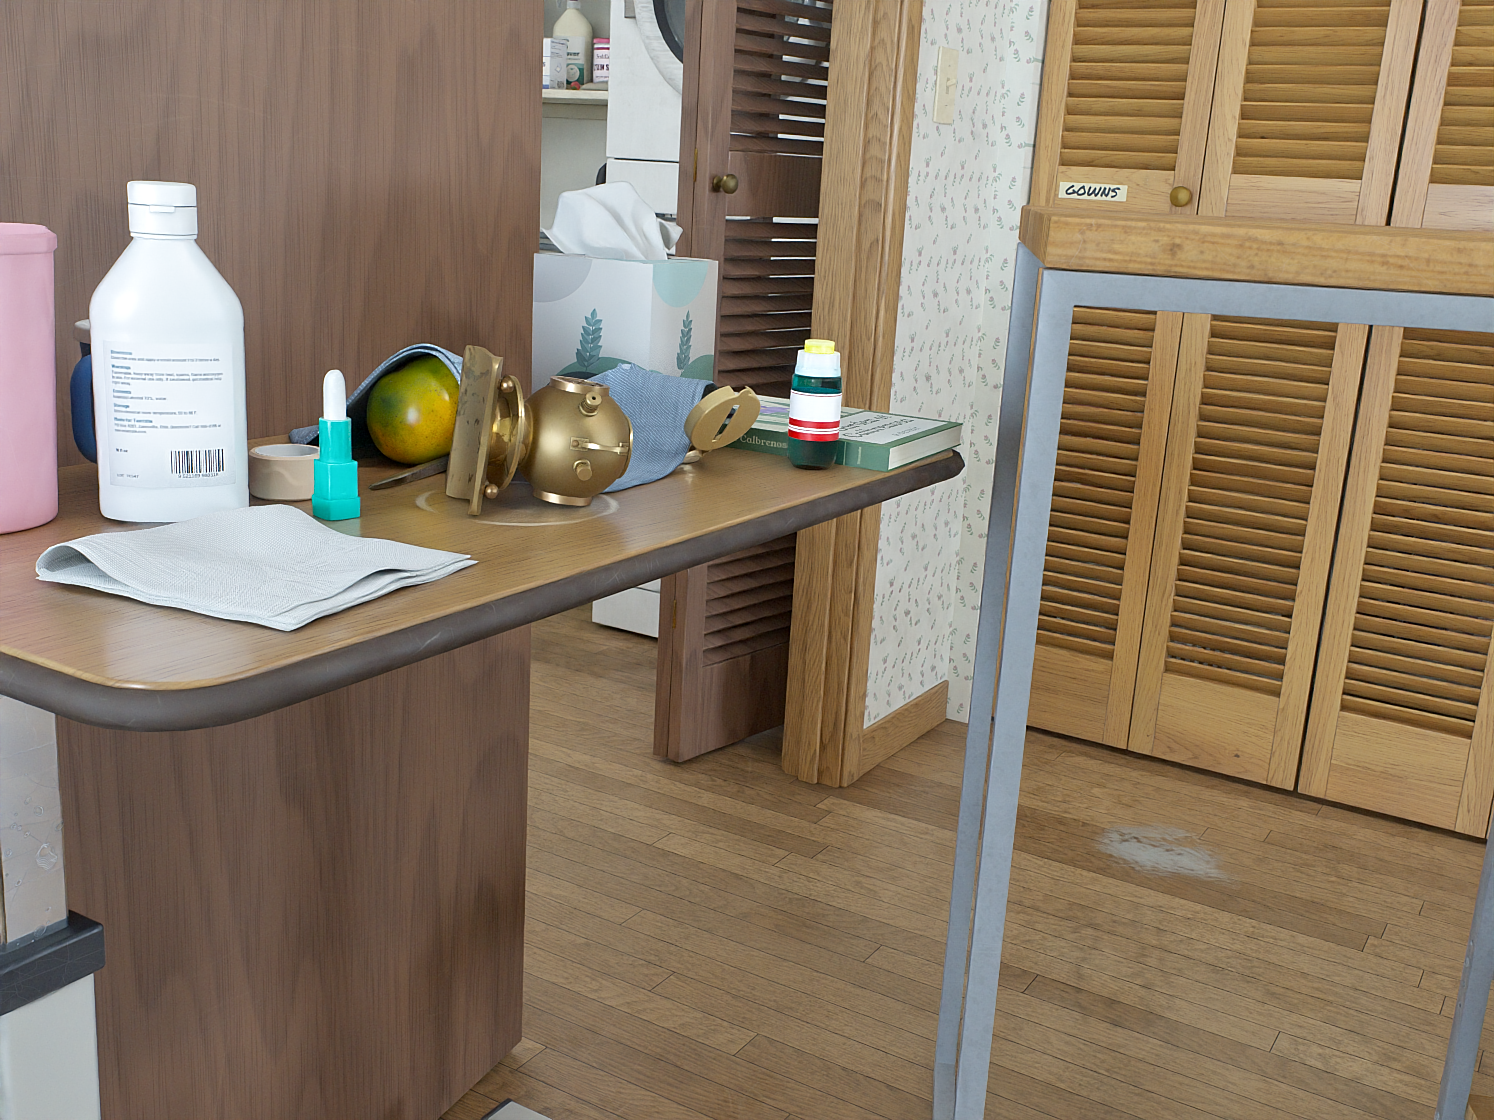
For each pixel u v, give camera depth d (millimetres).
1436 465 2415
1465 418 2438
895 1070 1752
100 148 996
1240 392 2772
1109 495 2694
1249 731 2636
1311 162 2414
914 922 2101
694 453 1061
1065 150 2616
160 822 1143
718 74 2300
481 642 1525
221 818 1205
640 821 2370
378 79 1245
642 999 1868
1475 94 2283
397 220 1296
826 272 2371
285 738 1263
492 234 1432
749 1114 1655
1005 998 1921
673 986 1901
